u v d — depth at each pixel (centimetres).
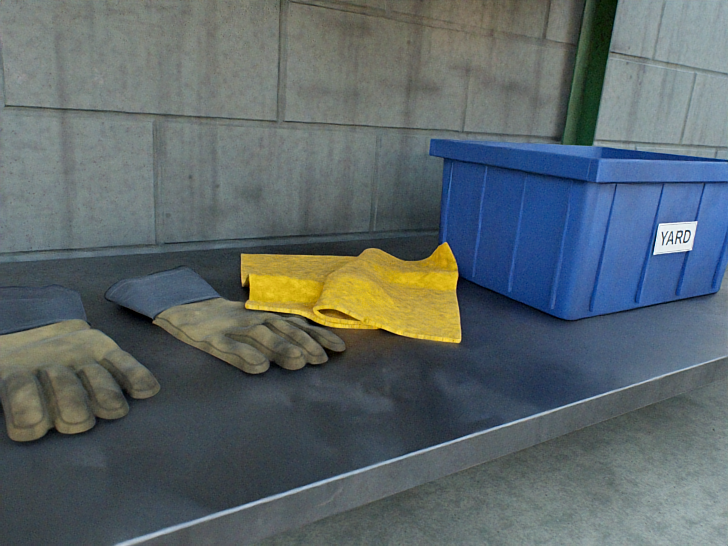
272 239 101.1
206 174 91.5
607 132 140.4
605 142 141.7
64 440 39.1
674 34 143.9
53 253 83.3
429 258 90.0
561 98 128.9
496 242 78.3
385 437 42.3
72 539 30.5
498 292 79.2
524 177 72.5
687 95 153.6
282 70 93.8
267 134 95.0
